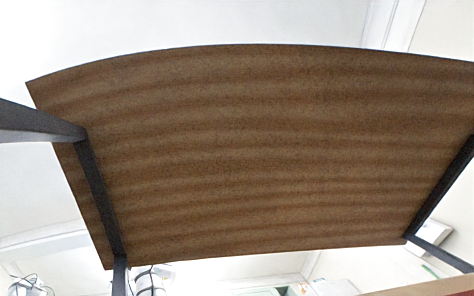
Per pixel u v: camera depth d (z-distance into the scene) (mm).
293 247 410
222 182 318
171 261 488
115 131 261
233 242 426
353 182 239
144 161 304
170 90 192
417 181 175
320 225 345
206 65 147
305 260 2382
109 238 420
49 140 162
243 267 2648
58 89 198
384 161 179
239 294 2394
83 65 164
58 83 189
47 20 552
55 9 485
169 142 270
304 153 230
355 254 1502
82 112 234
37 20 546
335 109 145
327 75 108
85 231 2206
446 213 485
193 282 2968
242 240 418
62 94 206
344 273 1738
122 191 356
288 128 202
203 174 311
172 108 218
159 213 389
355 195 260
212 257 467
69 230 2295
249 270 2681
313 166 244
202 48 125
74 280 3082
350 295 1523
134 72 172
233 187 322
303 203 314
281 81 139
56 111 231
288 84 140
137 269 951
